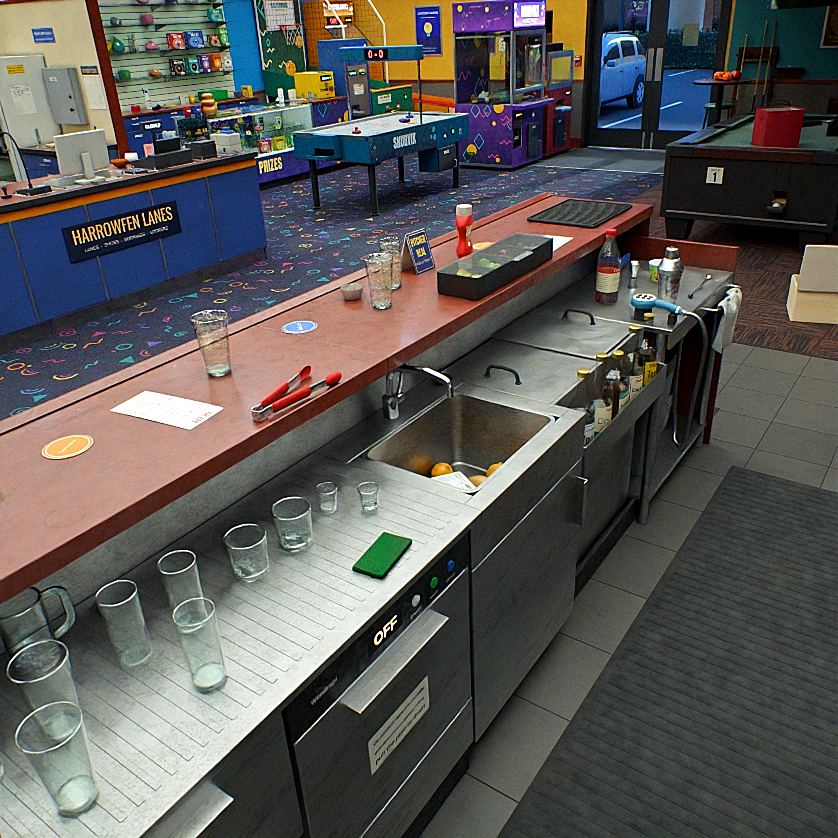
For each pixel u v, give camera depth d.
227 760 1.171
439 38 11.783
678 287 2.786
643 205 3.258
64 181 5.148
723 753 2.060
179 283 5.966
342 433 2.087
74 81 6.962
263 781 1.271
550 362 2.417
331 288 2.416
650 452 2.847
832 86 9.130
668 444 3.297
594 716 2.187
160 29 10.099
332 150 7.680
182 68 10.304
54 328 5.198
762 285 5.442
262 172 9.323
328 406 1.772
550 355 2.466
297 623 1.411
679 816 1.906
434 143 8.351
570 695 2.265
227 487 1.749
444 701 1.789
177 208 5.755
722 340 3.021
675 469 3.340
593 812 1.926
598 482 2.638
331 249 6.844
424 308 2.230
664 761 2.047
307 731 1.345
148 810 1.087
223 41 10.748
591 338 2.554
